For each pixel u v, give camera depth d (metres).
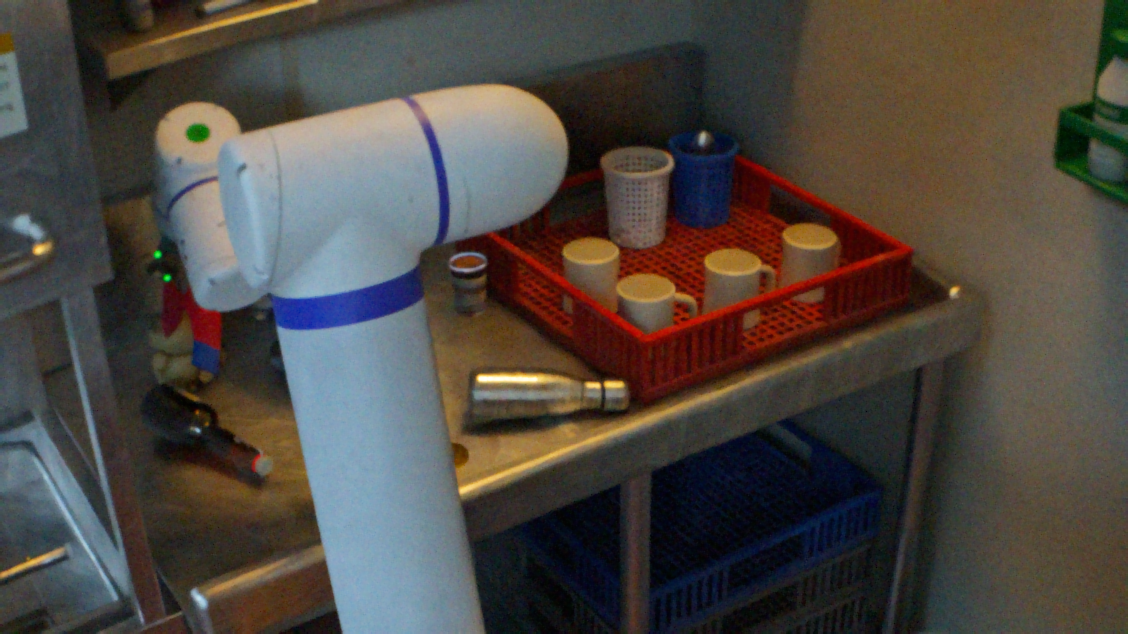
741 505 2.718
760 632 2.467
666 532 2.497
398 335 1.105
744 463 2.646
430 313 2.218
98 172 2.043
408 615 1.194
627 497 2.020
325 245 1.056
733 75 2.470
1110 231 1.907
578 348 2.103
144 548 1.634
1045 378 2.136
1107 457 2.088
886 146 2.224
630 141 2.505
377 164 1.047
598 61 2.416
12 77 1.222
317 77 2.174
